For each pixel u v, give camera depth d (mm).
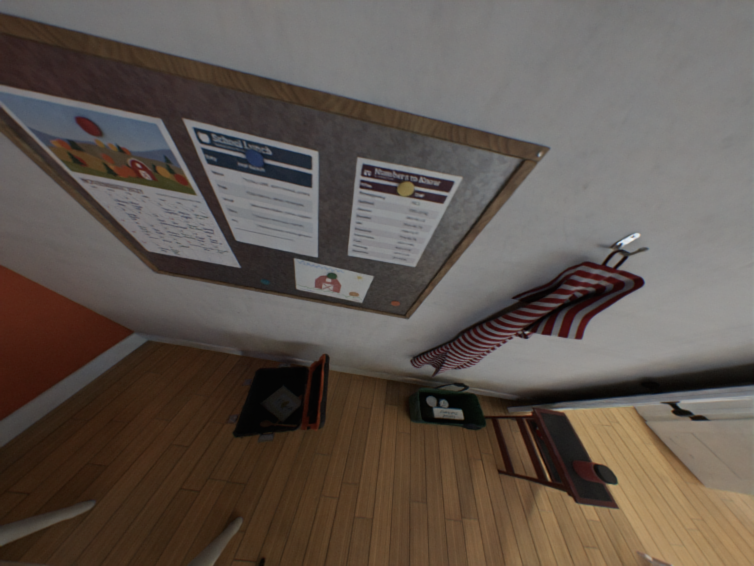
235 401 1217
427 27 210
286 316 839
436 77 238
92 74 268
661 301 500
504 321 546
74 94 289
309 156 317
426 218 381
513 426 1409
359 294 622
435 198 348
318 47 230
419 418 1102
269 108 275
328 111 266
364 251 471
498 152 280
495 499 1083
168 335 1295
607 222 354
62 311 968
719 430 1314
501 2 193
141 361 1294
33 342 911
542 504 1103
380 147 297
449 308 641
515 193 333
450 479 1114
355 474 1057
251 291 704
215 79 253
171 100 281
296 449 1093
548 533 1017
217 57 246
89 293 891
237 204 407
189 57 249
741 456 1234
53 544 748
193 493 905
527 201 342
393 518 959
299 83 256
